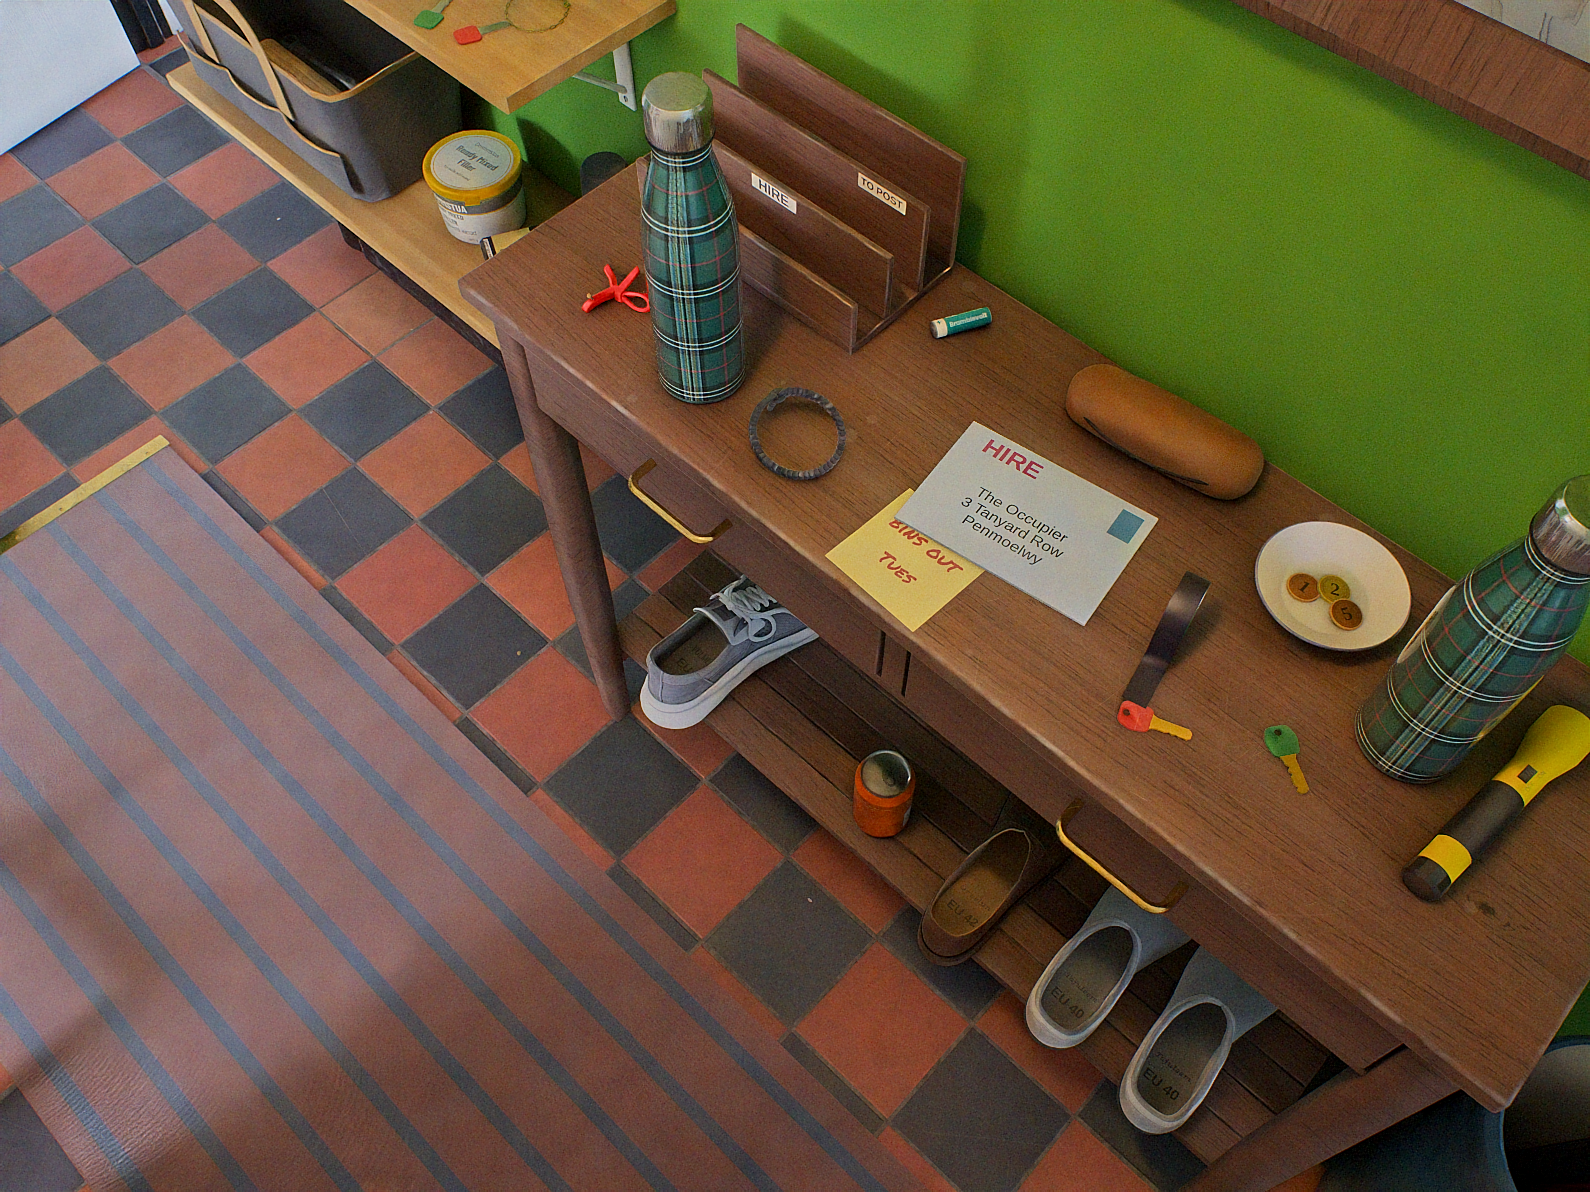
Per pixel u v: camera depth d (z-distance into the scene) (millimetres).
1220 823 874
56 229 2300
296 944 1635
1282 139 876
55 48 2374
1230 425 1077
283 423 2074
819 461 1032
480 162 1530
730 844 1710
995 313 1115
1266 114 872
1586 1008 1229
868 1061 1568
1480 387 889
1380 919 840
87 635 1866
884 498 1013
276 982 1610
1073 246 1075
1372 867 859
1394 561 955
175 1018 1587
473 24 1206
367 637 1871
